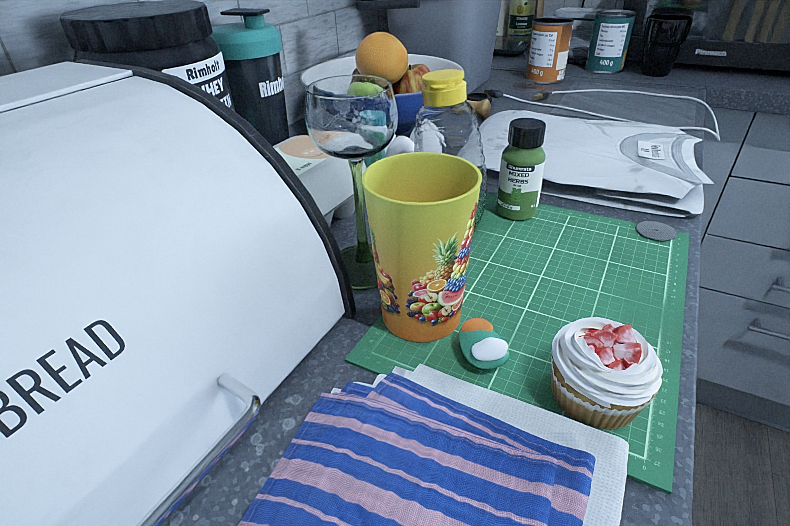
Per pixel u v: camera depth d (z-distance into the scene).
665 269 0.428
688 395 0.319
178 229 0.274
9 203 0.234
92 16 0.410
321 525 0.244
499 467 0.267
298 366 0.351
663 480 0.268
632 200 0.539
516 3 1.215
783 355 1.130
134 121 0.301
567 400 0.295
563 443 0.276
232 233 0.297
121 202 0.262
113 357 0.231
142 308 0.247
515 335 0.366
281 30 0.722
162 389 0.249
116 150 0.280
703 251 1.091
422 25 0.821
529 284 0.417
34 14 0.441
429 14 0.804
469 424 0.293
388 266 0.326
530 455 0.271
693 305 0.392
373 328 0.377
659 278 0.418
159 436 0.248
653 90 0.875
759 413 1.313
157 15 0.405
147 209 0.268
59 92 0.316
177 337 0.258
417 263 0.313
